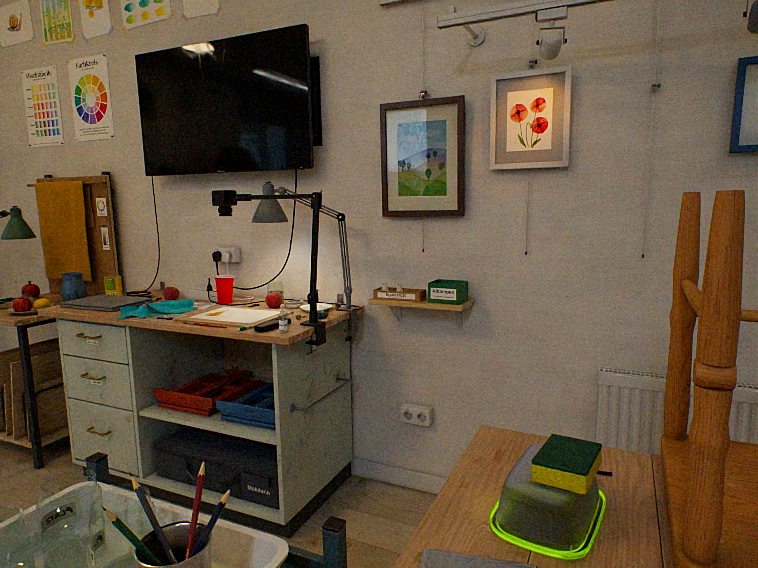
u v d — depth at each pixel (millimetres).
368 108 2110
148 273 2786
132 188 2743
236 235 2495
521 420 2032
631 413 1777
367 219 2186
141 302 2337
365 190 2170
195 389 2353
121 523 510
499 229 1958
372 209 2170
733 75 1591
